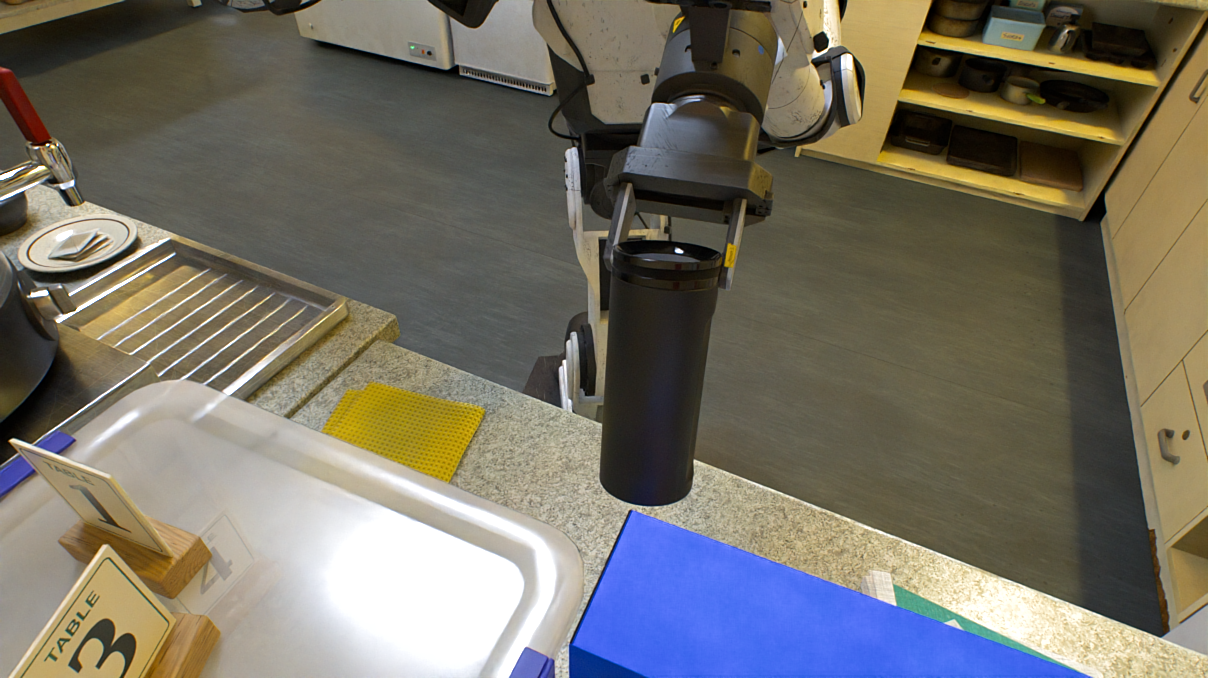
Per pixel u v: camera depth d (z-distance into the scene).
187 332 0.844
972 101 2.925
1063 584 1.636
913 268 2.607
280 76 3.732
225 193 2.802
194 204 2.730
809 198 2.975
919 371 2.176
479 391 0.797
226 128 3.239
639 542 0.307
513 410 0.777
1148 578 1.657
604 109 0.947
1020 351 2.270
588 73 0.873
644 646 0.272
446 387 0.800
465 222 2.715
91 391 0.612
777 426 1.975
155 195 2.768
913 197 3.021
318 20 3.947
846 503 1.784
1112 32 2.825
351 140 3.201
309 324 0.833
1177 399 1.743
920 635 0.280
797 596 0.291
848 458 1.897
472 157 3.126
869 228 2.810
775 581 0.296
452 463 0.704
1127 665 0.588
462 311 2.302
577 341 1.238
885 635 0.280
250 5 0.691
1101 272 2.641
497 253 2.564
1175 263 2.010
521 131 3.349
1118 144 2.696
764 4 0.410
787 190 3.020
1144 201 2.400
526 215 2.773
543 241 2.638
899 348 2.255
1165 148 2.379
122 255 0.965
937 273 2.588
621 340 0.455
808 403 2.049
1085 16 2.972
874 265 2.611
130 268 0.917
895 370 2.174
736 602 0.288
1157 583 1.643
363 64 3.913
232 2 0.676
